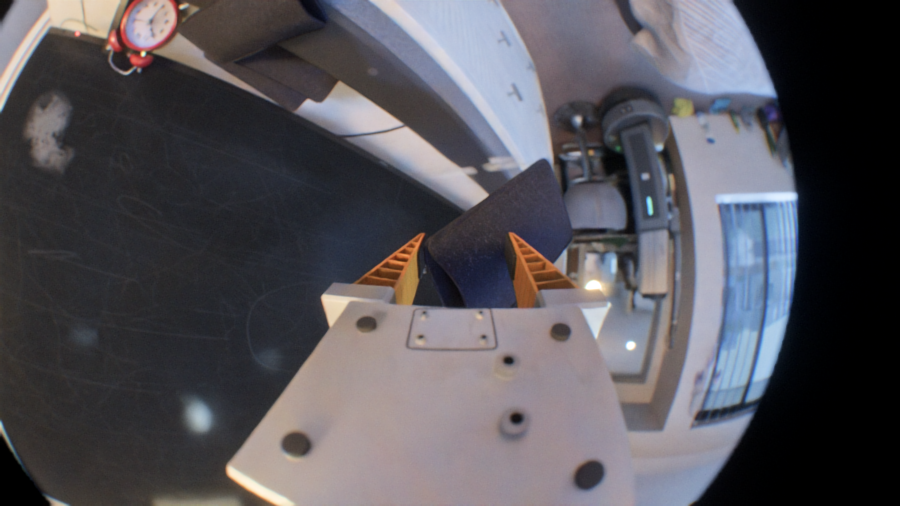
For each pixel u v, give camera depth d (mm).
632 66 754
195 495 197
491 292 152
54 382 101
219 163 311
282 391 353
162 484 166
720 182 533
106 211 202
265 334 347
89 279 180
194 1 153
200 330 281
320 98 339
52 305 131
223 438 269
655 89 775
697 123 663
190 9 213
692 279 711
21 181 95
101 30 176
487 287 149
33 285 110
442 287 157
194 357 269
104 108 186
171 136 261
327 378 54
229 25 182
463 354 55
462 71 324
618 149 1212
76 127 158
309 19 175
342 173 458
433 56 304
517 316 63
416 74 271
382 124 503
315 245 416
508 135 449
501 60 557
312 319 404
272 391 342
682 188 873
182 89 264
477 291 145
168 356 244
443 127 361
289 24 182
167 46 274
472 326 64
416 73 270
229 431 279
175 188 269
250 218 343
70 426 92
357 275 473
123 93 202
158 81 237
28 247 108
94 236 189
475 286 144
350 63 260
